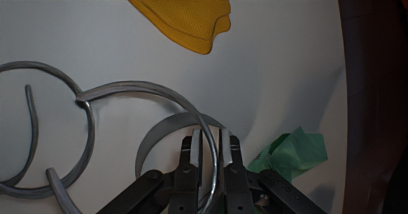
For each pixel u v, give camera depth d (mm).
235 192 113
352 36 1559
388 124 2107
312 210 104
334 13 384
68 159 253
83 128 254
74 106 246
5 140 218
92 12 234
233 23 305
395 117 2168
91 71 246
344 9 1473
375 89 1839
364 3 1573
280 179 124
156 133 270
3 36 199
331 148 452
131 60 262
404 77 2121
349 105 1687
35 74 222
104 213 107
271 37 334
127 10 249
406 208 3394
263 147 369
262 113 354
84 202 269
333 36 392
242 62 322
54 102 236
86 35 237
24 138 227
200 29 271
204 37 277
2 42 200
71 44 232
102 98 257
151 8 245
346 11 1486
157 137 262
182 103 178
